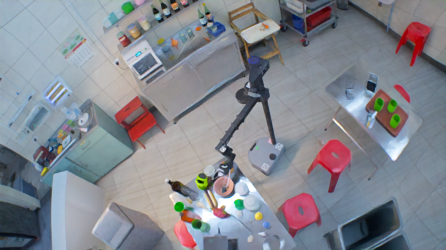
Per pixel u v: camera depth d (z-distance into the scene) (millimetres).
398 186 1995
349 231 1917
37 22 1556
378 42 2858
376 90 1797
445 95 2159
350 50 2939
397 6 2373
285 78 3035
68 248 2004
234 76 3097
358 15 3208
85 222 2488
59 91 2219
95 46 2233
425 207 1753
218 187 1838
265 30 2507
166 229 2591
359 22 3131
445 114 2065
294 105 2825
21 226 2766
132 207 2841
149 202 2808
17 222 2734
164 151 3071
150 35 2530
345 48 2978
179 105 2980
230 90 3199
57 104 2309
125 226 1997
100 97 2752
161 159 3031
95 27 2065
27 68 1800
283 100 2899
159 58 2618
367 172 2207
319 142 2533
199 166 2833
